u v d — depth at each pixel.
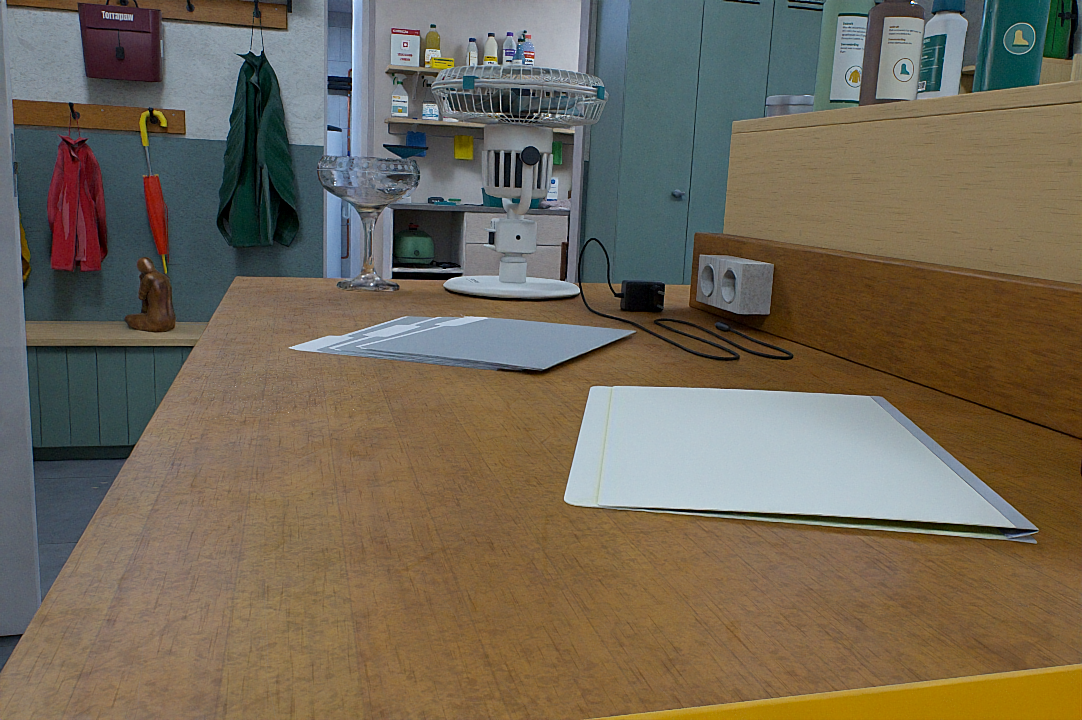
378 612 0.355
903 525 0.474
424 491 0.495
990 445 0.646
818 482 0.522
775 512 0.472
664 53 3.519
